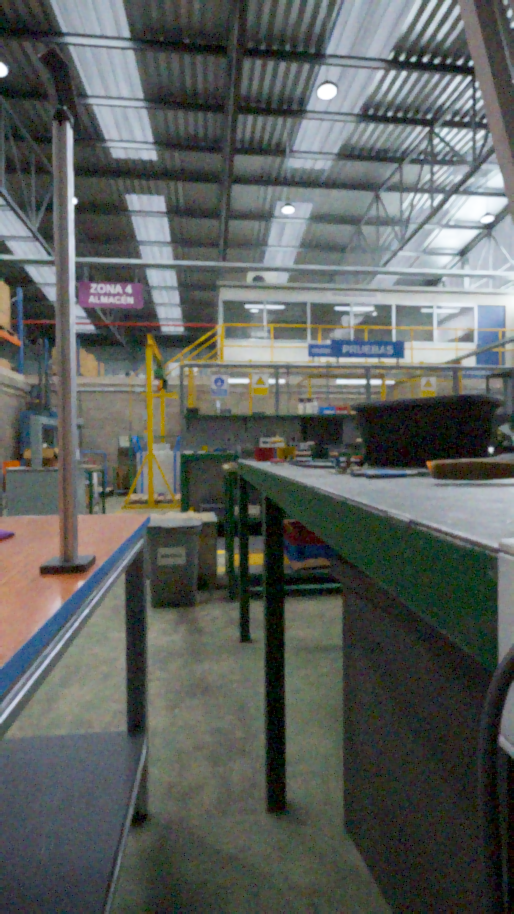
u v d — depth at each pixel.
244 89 8.459
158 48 7.297
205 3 6.588
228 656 2.097
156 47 7.293
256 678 1.893
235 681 1.870
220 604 2.805
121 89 8.489
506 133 0.184
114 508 7.563
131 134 9.919
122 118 9.333
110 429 10.071
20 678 0.415
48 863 0.784
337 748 1.445
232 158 7.463
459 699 0.729
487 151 7.411
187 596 2.753
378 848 0.981
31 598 0.521
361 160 10.725
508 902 0.640
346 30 7.057
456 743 0.738
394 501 0.424
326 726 1.560
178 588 2.746
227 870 1.029
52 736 1.133
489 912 0.171
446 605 0.275
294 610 2.689
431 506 0.385
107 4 6.601
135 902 0.958
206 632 2.376
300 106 8.943
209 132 9.826
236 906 0.948
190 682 1.865
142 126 9.666
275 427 5.657
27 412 9.237
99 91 8.501
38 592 0.543
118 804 0.913
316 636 2.312
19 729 1.559
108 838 0.833
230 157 7.437
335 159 10.616
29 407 9.411
